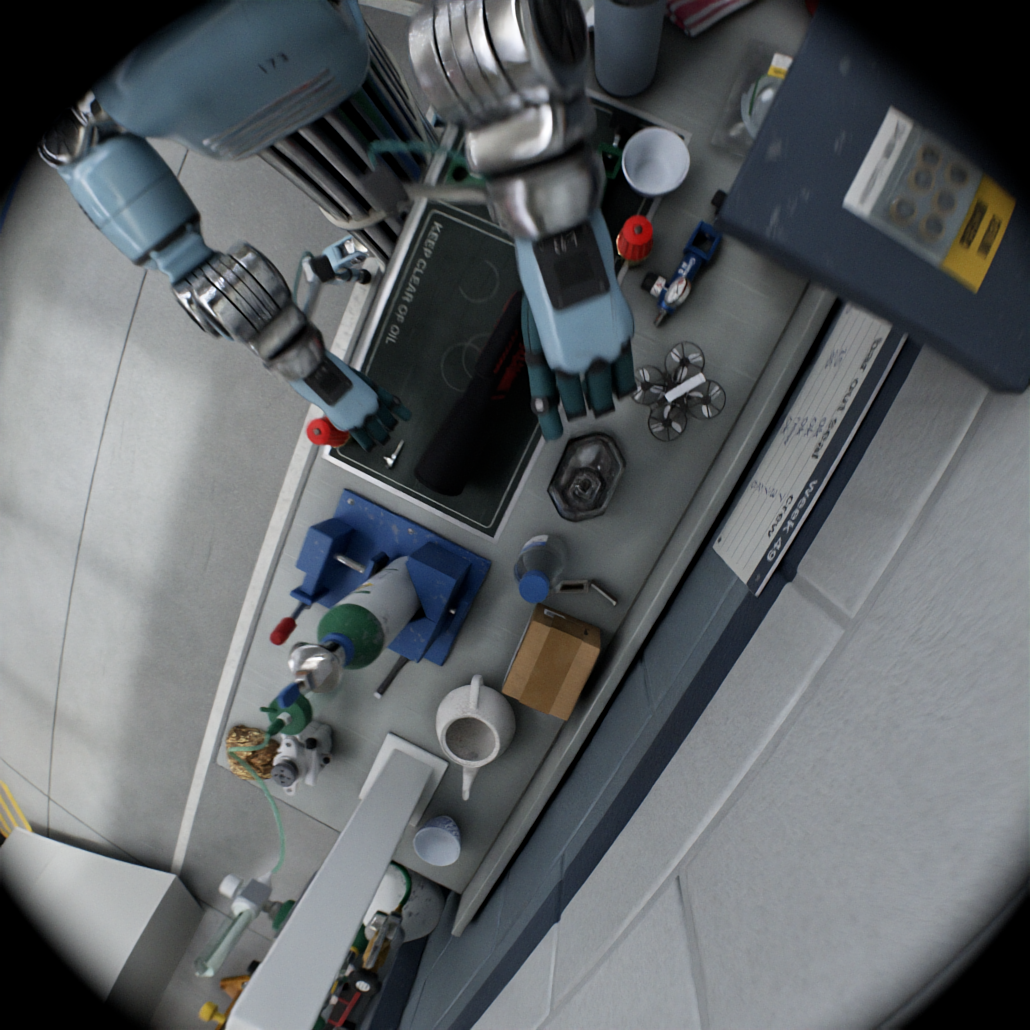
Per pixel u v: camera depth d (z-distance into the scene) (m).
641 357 0.745
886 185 0.248
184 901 2.264
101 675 2.147
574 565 0.823
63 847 2.321
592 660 0.768
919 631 0.277
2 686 2.280
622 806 0.563
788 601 0.437
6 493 2.026
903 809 0.230
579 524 0.808
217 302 0.432
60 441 1.929
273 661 0.937
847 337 0.547
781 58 0.599
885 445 0.397
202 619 2.000
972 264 0.251
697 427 0.755
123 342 1.802
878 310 0.274
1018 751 0.186
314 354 0.506
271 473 1.829
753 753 0.380
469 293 0.757
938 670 0.250
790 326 0.694
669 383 0.715
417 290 0.766
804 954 0.237
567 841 0.680
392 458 0.819
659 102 0.667
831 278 0.269
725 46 0.636
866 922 0.214
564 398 0.333
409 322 0.778
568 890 0.584
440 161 0.722
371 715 0.932
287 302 0.480
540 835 0.812
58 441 1.931
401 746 0.929
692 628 0.624
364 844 0.726
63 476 1.961
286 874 2.238
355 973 0.910
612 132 0.684
